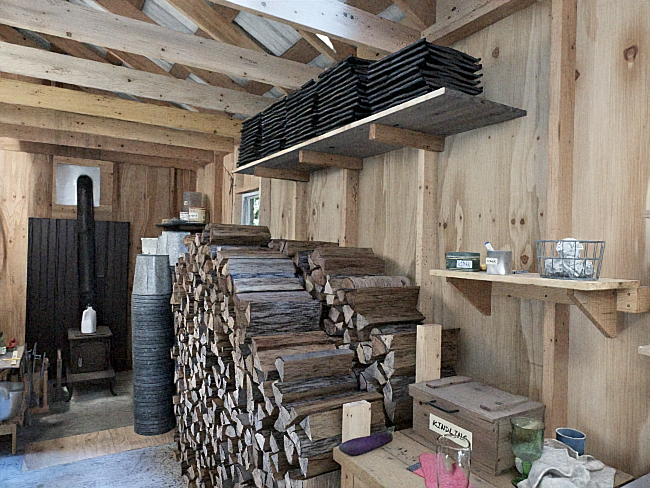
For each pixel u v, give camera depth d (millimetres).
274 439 1604
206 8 2740
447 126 1831
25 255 4513
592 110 1453
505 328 1715
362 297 1827
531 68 1646
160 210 5180
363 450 1315
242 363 1869
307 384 1616
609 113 1408
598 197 1431
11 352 3291
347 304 1908
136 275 3300
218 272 2233
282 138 2549
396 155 2295
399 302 1938
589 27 1468
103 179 4793
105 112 3055
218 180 4705
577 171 1491
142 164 4963
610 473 1222
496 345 1748
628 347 1346
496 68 1778
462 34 1895
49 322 4526
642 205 1322
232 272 2057
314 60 2871
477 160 1849
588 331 1448
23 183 4498
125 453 3002
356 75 1908
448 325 1964
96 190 4758
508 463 1250
